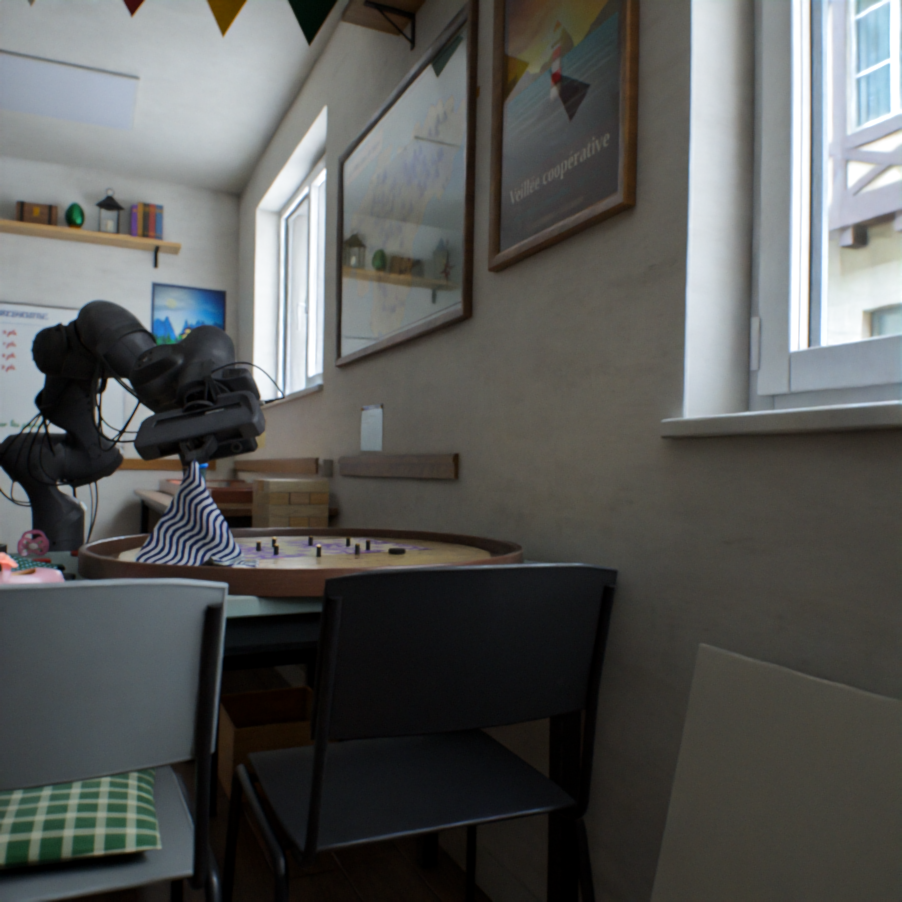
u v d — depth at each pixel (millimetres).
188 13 2959
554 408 1553
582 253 1482
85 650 778
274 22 3015
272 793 1139
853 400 1098
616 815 1348
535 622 993
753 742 987
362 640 919
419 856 1874
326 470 2939
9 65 3327
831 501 978
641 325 1317
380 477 2469
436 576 923
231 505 2719
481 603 951
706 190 1238
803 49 1189
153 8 2927
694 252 1227
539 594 986
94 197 4562
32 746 776
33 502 1828
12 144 4201
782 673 975
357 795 1158
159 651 820
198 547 1207
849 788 861
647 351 1301
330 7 2501
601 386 1413
